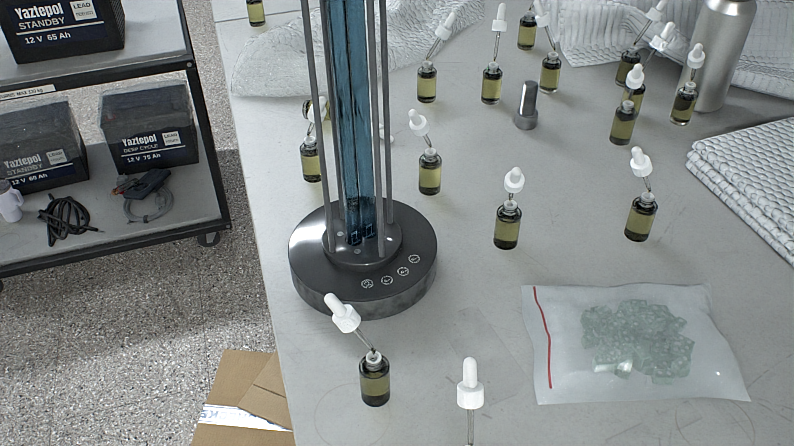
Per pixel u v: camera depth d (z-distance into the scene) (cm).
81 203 214.3
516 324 70.0
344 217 75.1
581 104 99.1
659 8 95.3
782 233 75.1
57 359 188.6
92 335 194.5
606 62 107.2
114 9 166.5
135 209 211.8
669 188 85.2
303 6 53.5
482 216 81.9
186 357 188.5
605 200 83.7
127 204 211.7
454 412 62.7
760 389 63.9
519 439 60.6
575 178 86.9
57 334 194.9
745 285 73.3
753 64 105.6
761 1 103.3
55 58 169.0
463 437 60.8
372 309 69.1
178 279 209.8
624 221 80.9
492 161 89.6
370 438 60.9
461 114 97.6
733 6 86.0
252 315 199.1
